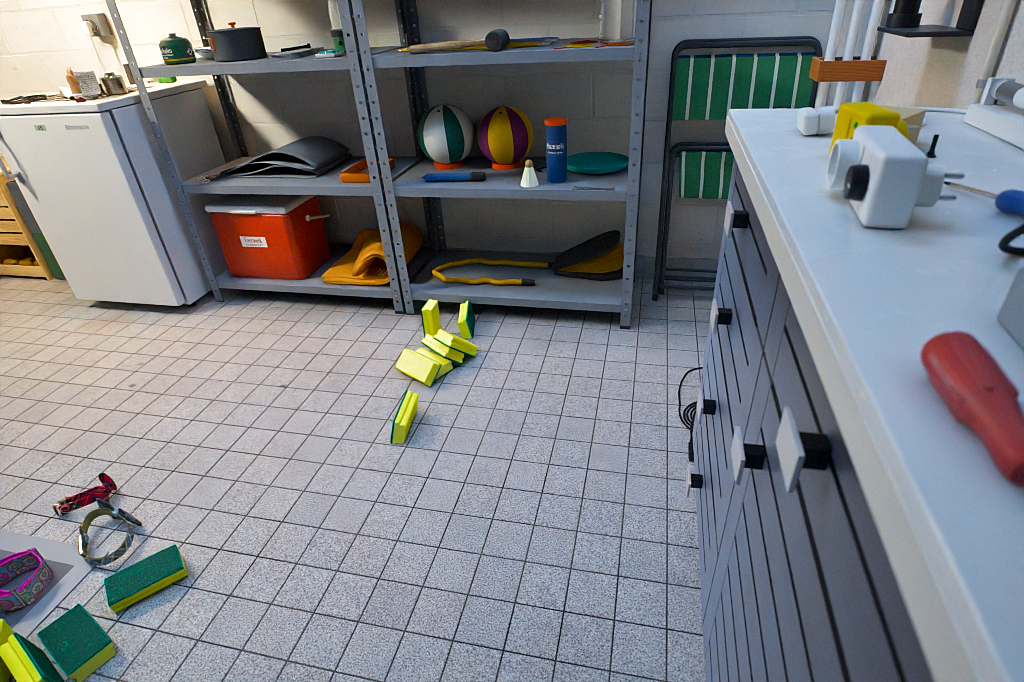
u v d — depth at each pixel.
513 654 1.089
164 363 2.059
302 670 1.082
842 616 0.364
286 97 2.369
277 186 2.100
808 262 0.441
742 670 0.635
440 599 1.197
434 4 2.055
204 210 2.430
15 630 1.174
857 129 0.550
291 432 1.692
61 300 2.572
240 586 1.247
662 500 1.395
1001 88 0.755
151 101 2.126
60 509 1.433
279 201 2.269
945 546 0.219
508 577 1.234
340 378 1.919
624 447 1.562
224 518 1.417
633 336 2.050
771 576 0.546
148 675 1.086
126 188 2.071
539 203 2.375
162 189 2.208
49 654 1.130
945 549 0.218
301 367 1.989
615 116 2.126
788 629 0.477
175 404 1.840
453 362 1.969
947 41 1.128
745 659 0.625
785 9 1.833
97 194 2.116
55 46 2.474
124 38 1.914
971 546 0.218
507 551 1.292
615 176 1.973
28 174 2.138
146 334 2.253
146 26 2.335
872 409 0.296
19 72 2.583
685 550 1.269
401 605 1.190
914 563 0.237
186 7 2.256
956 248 0.450
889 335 0.347
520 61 1.687
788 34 1.868
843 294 0.395
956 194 0.557
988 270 0.414
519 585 1.218
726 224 0.838
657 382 1.807
